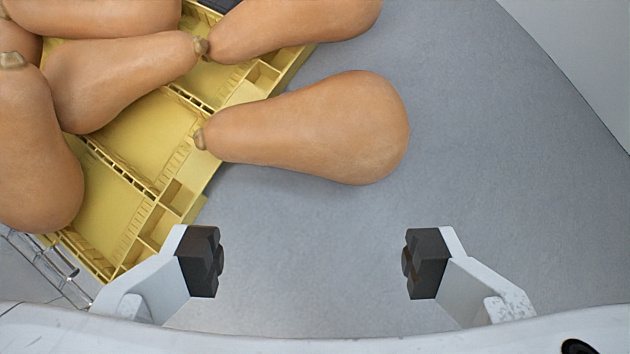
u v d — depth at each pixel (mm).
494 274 82
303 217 223
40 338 50
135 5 180
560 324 56
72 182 173
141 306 71
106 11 175
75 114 168
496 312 69
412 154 235
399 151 180
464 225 227
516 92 251
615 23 193
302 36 192
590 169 242
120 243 210
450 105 244
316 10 175
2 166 136
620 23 191
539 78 256
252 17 184
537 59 260
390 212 226
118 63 169
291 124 175
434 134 239
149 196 202
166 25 201
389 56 250
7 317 54
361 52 249
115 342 52
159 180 220
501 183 234
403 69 248
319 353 55
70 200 173
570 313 58
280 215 222
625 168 245
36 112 132
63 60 157
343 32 189
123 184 218
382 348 56
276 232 220
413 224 225
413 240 100
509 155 239
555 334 53
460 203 230
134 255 201
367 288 215
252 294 211
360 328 210
